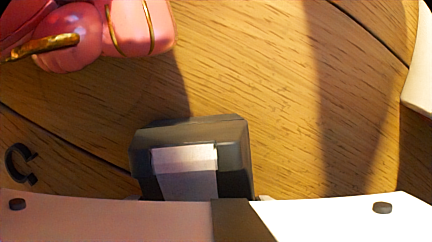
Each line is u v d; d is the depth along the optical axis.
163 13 0.099
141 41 0.095
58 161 0.155
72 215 0.059
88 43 0.087
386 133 0.158
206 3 0.131
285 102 0.150
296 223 0.059
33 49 0.062
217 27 0.136
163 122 0.138
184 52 0.139
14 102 0.141
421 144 0.162
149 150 0.088
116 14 0.089
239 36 0.137
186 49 0.139
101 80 0.141
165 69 0.142
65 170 0.158
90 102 0.145
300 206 0.070
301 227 0.057
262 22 0.135
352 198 0.075
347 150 0.160
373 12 0.133
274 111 0.151
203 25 0.135
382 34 0.137
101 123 0.149
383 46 0.140
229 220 0.054
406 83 0.144
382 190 0.172
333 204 0.071
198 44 0.138
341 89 0.148
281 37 0.138
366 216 0.060
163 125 0.128
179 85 0.145
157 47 0.101
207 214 0.065
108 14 0.089
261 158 0.160
